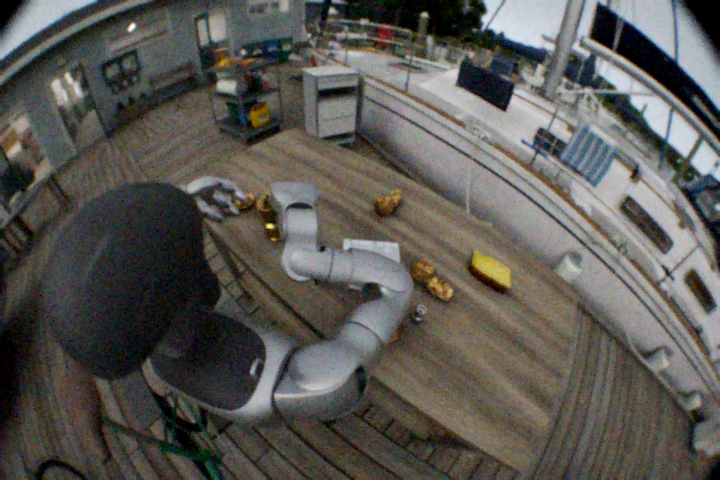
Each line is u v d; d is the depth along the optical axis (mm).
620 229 1440
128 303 91
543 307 585
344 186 825
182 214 128
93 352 74
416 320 540
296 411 228
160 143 2836
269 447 996
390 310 321
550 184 1553
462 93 2222
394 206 761
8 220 1034
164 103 4307
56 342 1021
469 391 459
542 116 1707
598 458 793
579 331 1419
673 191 1375
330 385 219
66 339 65
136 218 100
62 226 1790
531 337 532
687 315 873
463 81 1713
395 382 473
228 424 915
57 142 2533
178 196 131
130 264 93
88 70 2259
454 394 456
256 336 253
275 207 385
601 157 1131
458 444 612
